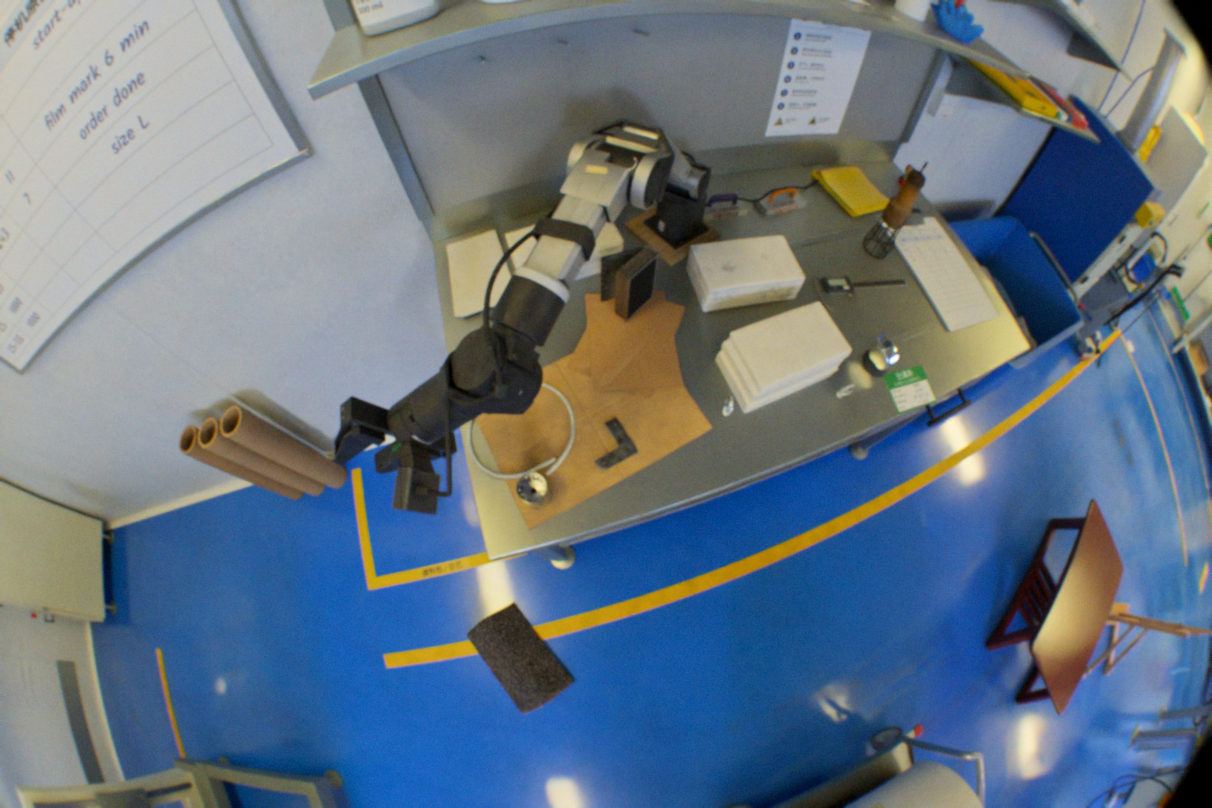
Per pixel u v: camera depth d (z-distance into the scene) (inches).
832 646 45.72
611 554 53.64
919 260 28.64
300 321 36.27
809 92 25.88
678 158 20.57
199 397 39.27
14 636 23.10
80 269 18.39
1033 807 21.33
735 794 38.78
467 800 40.60
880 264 28.71
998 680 37.56
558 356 27.13
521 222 32.17
